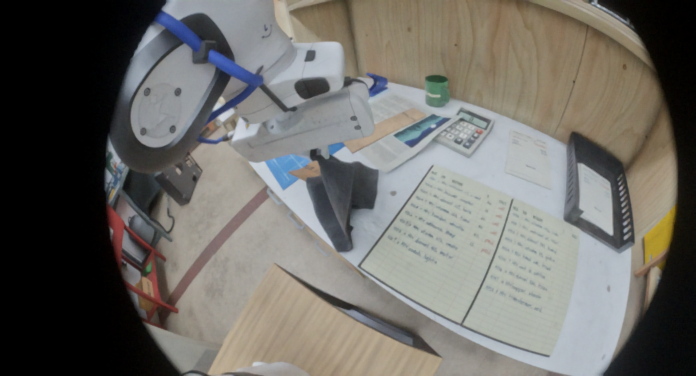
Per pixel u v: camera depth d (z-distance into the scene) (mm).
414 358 242
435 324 838
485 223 370
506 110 609
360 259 359
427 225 382
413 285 310
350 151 554
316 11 568
